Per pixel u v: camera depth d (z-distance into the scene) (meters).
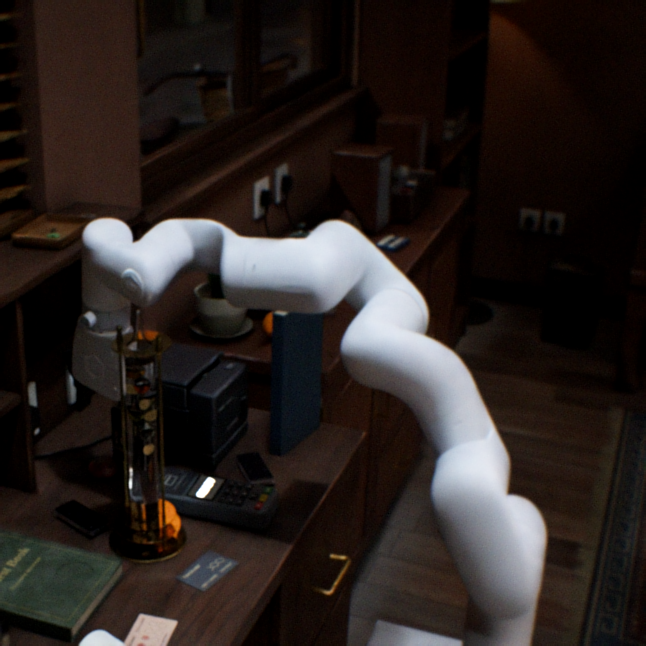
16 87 1.828
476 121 4.020
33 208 1.908
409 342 1.273
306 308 1.348
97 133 2.007
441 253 3.182
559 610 2.761
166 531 1.552
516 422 3.699
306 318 1.741
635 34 4.025
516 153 4.443
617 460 3.420
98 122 2.004
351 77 3.458
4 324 1.616
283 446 1.784
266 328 2.317
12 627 1.419
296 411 1.789
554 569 2.922
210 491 1.635
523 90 4.329
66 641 1.385
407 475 3.418
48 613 1.402
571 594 2.815
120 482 1.740
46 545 1.545
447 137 3.788
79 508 1.645
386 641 1.659
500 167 4.500
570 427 3.648
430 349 1.276
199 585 1.479
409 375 1.281
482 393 3.912
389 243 2.859
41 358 1.844
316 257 1.321
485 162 4.525
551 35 4.188
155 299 1.464
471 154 4.079
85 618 1.419
